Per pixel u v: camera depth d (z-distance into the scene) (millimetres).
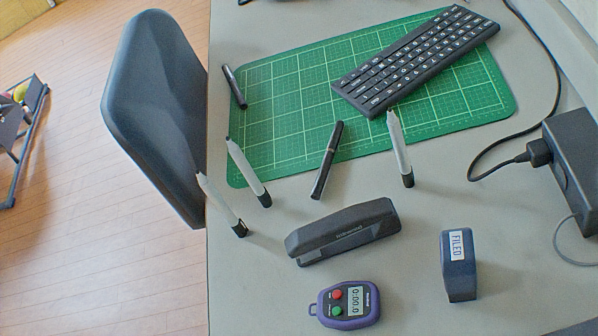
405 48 856
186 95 1070
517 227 612
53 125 2561
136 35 944
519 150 679
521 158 625
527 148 626
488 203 647
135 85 869
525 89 740
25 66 3221
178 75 1047
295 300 652
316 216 723
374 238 664
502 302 561
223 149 866
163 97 967
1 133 2286
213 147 877
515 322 541
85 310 1722
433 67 803
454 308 578
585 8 608
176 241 1786
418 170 715
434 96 786
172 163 867
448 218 654
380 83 819
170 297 1646
